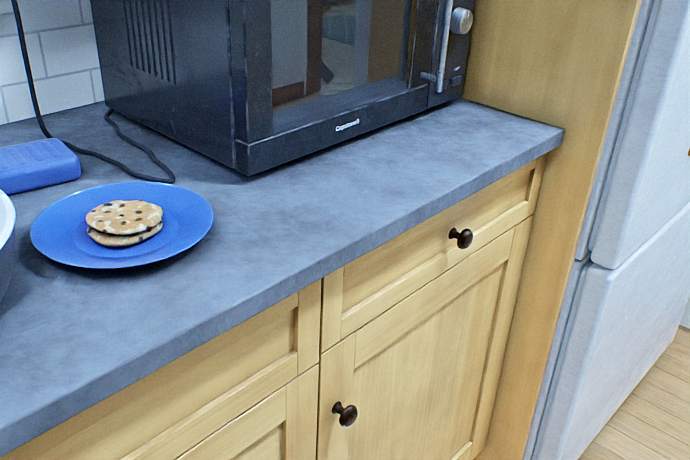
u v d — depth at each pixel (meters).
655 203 1.261
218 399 0.767
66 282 0.703
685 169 1.337
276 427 0.885
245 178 0.937
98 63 1.148
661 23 1.027
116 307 0.670
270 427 0.860
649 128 1.093
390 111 1.095
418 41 1.080
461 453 1.467
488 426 1.536
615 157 1.161
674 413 1.849
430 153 1.043
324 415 0.952
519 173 1.142
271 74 0.870
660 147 1.142
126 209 0.785
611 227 1.198
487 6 1.184
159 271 0.728
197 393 0.740
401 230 0.875
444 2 1.094
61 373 0.585
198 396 0.743
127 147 1.012
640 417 1.829
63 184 0.897
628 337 1.539
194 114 0.948
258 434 0.846
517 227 1.224
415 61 1.095
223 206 0.863
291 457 0.927
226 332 0.726
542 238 1.271
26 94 1.077
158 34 0.940
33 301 0.673
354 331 0.933
